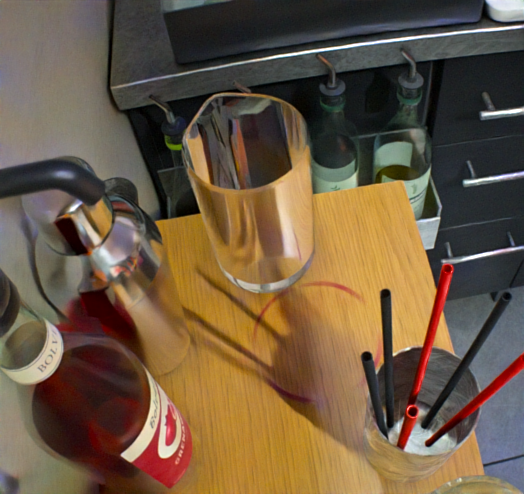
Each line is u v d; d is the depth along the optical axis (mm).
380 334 500
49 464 376
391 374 372
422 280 521
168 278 409
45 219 320
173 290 429
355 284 526
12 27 429
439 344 489
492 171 963
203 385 494
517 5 690
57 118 517
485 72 771
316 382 485
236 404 483
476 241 1150
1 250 367
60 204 321
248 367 498
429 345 360
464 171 954
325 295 524
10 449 326
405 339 495
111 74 703
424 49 696
